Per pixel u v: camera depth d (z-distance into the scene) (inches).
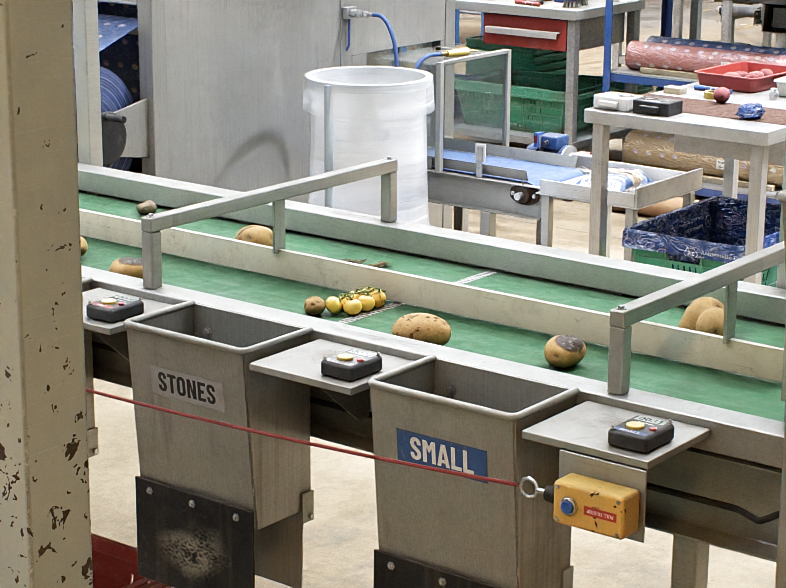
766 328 129.83
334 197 252.64
